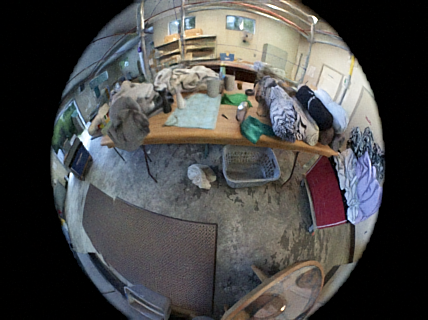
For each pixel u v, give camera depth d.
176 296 0.340
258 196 0.970
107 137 0.332
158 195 0.931
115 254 0.390
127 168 1.078
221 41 1.999
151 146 1.310
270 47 1.659
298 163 1.222
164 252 0.613
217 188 1.015
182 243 0.699
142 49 0.378
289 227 0.756
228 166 1.157
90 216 0.462
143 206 0.839
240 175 1.098
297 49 1.430
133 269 0.387
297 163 1.221
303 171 1.144
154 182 1.008
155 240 0.664
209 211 0.885
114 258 0.347
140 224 0.720
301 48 1.207
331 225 0.351
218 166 1.158
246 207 0.910
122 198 0.834
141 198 0.884
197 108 0.401
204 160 1.197
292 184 1.036
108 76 2.084
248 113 0.400
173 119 0.356
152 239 0.662
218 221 0.836
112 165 1.082
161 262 0.547
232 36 1.798
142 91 0.279
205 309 0.277
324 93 0.265
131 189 0.922
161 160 1.178
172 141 0.393
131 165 1.111
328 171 0.528
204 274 0.543
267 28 1.202
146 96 0.299
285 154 1.304
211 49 2.272
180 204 0.904
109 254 0.335
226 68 0.846
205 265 0.592
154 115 0.393
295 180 1.066
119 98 0.232
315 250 0.496
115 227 0.597
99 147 1.342
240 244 0.715
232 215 0.869
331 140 0.312
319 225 0.517
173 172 1.093
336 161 0.411
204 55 2.464
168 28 1.239
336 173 0.416
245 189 1.014
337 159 0.407
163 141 0.391
